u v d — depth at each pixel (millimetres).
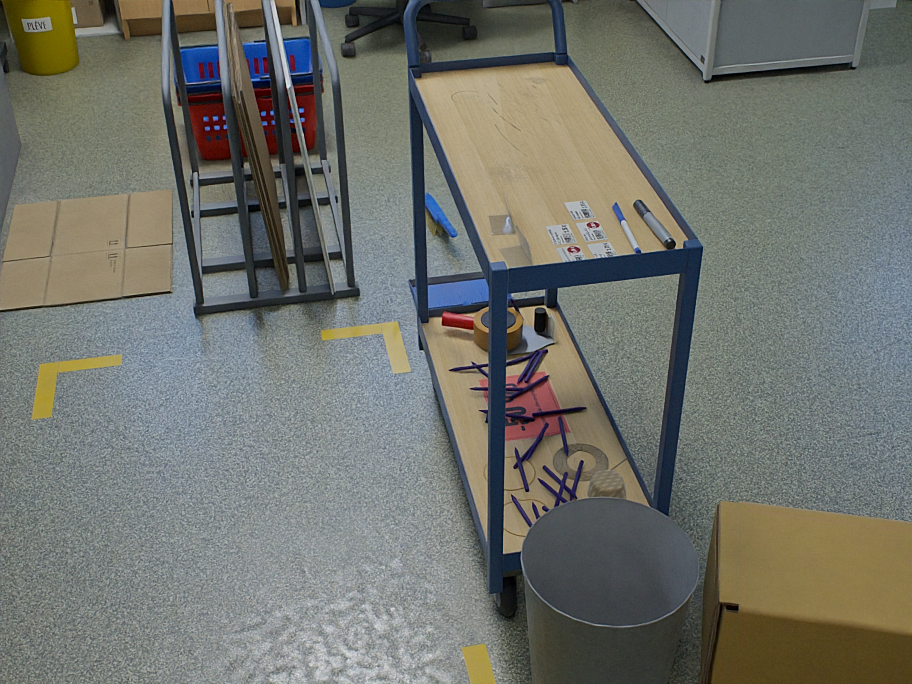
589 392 2498
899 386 2827
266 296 3124
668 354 2941
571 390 2504
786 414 2746
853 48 4318
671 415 1978
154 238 3405
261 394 2825
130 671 2164
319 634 2230
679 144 3881
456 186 1959
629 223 1886
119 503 2524
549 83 2333
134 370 2907
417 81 2347
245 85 3076
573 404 2466
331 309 3116
